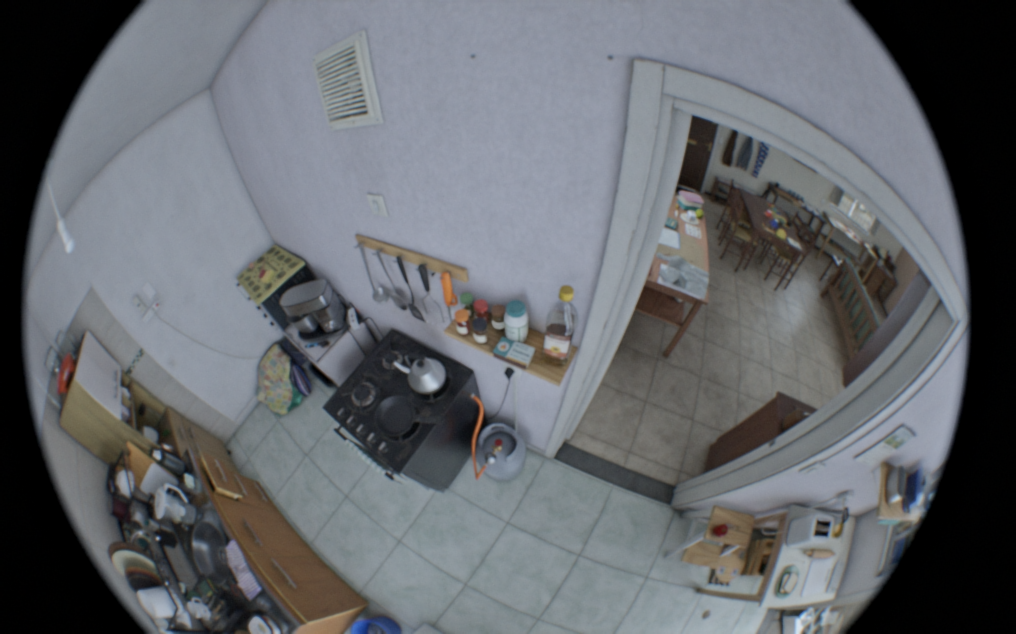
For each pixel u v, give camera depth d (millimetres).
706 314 2564
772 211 2704
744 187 3832
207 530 758
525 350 823
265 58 549
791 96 170
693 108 291
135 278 878
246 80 675
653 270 1930
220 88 797
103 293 609
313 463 1842
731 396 1950
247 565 655
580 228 572
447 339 1310
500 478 1589
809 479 583
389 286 1251
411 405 1202
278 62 553
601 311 686
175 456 919
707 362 2205
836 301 2135
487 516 1613
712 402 1952
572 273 670
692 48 222
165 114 637
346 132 690
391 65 467
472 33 356
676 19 198
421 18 355
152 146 668
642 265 733
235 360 1889
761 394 1894
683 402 2000
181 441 1098
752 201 2846
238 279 1661
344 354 1708
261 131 905
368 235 1038
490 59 389
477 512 1634
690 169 4319
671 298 2189
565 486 1711
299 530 1455
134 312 911
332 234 1207
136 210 745
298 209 1238
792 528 619
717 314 2551
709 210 4024
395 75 486
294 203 1218
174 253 1158
